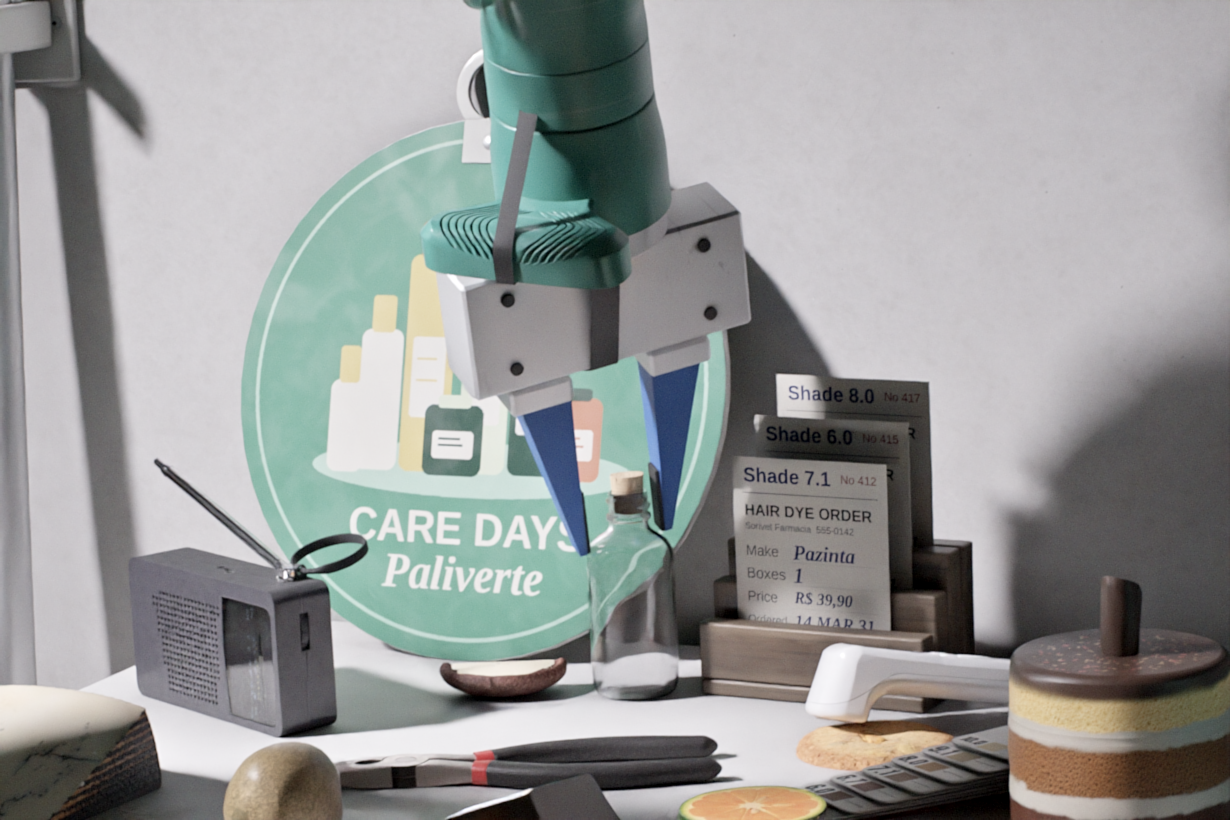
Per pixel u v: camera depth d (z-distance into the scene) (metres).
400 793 1.510
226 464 1.860
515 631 1.719
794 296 1.703
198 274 1.843
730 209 1.570
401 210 1.756
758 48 1.685
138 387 1.873
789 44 1.678
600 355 1.572
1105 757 1.346
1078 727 1.349
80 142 1.858
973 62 1.641
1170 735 1.345
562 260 1.486
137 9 1.827
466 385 1.571
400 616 1.746
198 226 1.838
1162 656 1.369
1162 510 1.646
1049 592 1.678
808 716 1.602
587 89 1.493
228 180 1.824
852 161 1.676
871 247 1.681
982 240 1.657
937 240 1.666
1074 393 1.652
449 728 1.610
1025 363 1.660
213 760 1.575
